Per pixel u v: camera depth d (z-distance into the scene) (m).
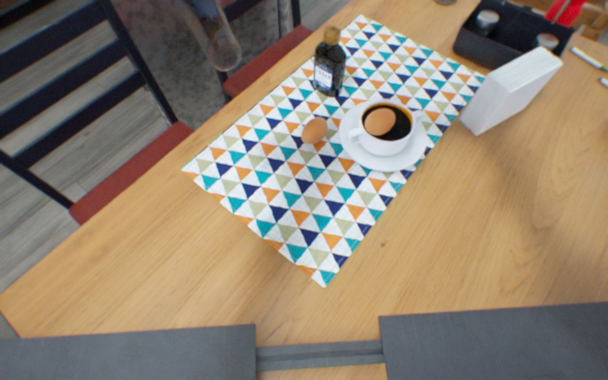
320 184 0.604
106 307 0.509
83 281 0.527
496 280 0.526
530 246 0.551
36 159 0.773
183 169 0.619
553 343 0.451
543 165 0.622
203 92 1.387
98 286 0.523
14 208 1.409
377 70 0.733
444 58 0.750
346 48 0.765
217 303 0.511
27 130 1.596
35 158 0.770
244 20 1.234
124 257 0.544
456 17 0.815
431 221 0.572
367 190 0.598
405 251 0.548
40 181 0.799
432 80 0.719
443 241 0.555
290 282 0.525
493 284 0.523
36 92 0.704
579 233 0.561
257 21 1.269
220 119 0.674
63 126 0.781
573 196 0.593
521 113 0.679
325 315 0.503
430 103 0.690
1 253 1.320
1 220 1.384
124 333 0.458
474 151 0.637
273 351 0.453
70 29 0.691
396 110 0.620
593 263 0.538
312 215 0.576
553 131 0.658
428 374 0.435
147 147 0.981
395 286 0.522
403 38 0.780
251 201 0.589
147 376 0.435
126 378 0.434
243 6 1.005
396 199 0.591
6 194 1.439
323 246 0.551
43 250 1.325
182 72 1.257
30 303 0.512
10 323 0.500
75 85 0.755
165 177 0.613
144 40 1.085
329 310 0.506
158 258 0.543
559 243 0.553
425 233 0.562
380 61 0.746
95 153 1.535
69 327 0.496
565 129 0.660
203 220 0.574
